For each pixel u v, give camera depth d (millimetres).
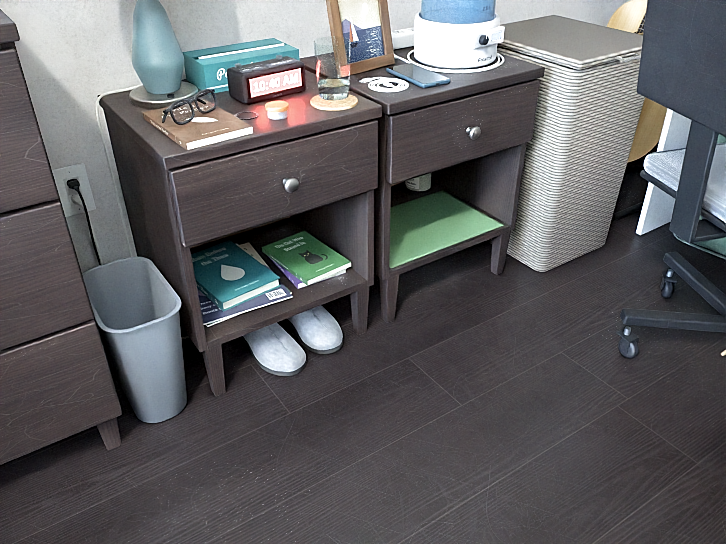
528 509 1187
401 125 1349
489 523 1163
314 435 1340
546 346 1571
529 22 1802
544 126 1637
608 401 1415
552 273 1838
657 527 1154
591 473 1254
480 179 1791
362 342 1589
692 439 1323
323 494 1218
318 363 1525
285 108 1226
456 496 1212
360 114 1276
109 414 1240
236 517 1177
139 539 1141
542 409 1397
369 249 1487
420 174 1445
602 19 2243
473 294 1755
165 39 1253
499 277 1822
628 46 1583
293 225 1756
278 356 1475
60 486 1237
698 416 1376
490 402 1415
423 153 1420
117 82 1435
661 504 1194
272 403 1417
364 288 1537
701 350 1555
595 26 1757
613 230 2039
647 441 1320
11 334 1058
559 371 1497
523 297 1741
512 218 1738
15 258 1006
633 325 1637
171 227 1214
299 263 1548
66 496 1218
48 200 995
